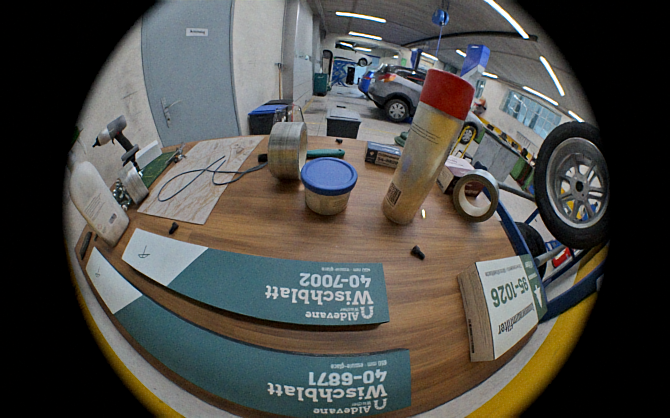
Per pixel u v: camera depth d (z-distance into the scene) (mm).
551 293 206
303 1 1681
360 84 5693
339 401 77
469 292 165
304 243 223
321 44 5207
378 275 171
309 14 2458
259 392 72
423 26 2338
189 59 483
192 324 102
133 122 296
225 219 231
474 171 256
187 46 391
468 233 266
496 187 219
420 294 184
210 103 930
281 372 92
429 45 3787
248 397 65
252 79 1458
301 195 286
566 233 212
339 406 73
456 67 5258
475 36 1450
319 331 148
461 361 111
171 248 148
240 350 98
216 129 1130
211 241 201
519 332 84
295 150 237
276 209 258
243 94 1392
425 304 174
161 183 266
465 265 216
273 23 1246
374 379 94
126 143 240
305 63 3316
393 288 190
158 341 65
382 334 149
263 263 165
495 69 2518
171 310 115
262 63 1527
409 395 77
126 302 67
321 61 5920
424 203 309
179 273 131
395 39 4584
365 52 9761
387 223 263
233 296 134
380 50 9474
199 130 908
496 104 3822
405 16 2090
